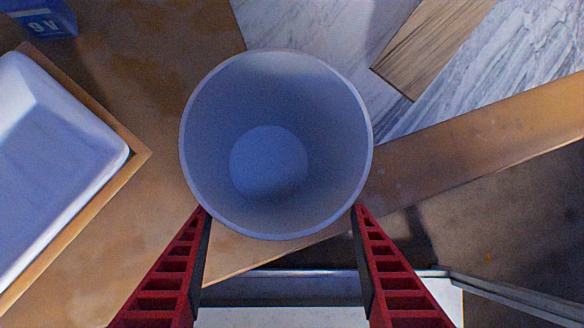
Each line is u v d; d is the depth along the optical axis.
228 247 0.269
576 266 1.368
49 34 0.264
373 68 0.286
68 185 0.242
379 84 0.290
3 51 0.268
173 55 0.279
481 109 0.296
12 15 0.235
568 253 1.370
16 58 0.221
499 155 0.294
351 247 1.302
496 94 0.297
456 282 1.142
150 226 0.266
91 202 0.229
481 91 0.296
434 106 0.292
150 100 0.274
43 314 0.254
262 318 1.012
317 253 1.290
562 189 1.391
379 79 0.290
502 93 0.298
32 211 0.239
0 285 0.209
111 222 0.264
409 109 0.290
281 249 0.272
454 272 1.154
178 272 0.143
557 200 1.385
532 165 1.390
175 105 0.275
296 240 0.274
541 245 1.364
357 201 0.281
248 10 0.286
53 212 0.227
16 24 0.271
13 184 0.237
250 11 0.286
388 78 0.286
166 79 0.277
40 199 0.237
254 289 1.115
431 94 0.293
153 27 0.279
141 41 0.278
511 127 0.297
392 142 0.287
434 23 0.280
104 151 0.232
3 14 0.271
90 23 0.276
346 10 0.293
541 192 1.383
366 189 0.282
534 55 0.303
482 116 0.296
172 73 0.278
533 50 0.304
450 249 1.332
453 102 0.294
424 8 0.279
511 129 0.297
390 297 0.135
